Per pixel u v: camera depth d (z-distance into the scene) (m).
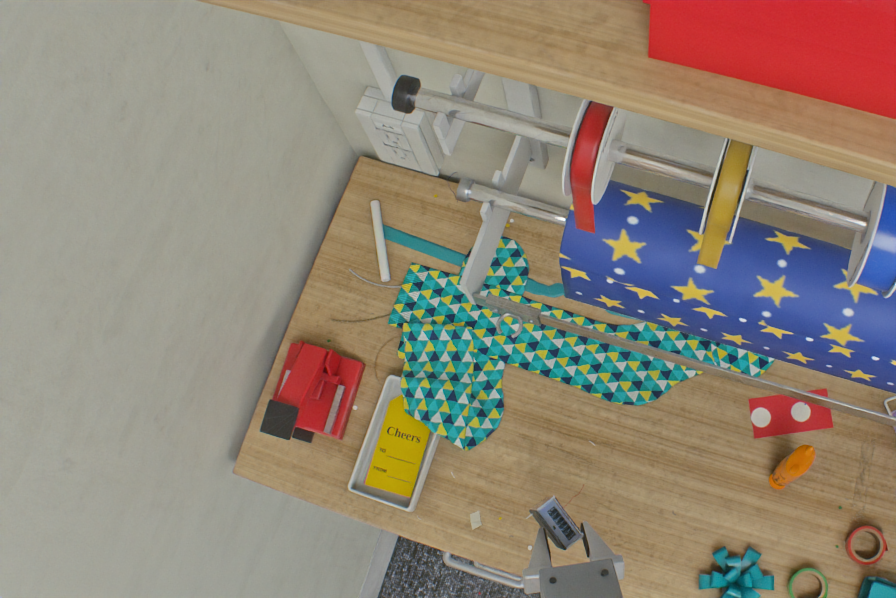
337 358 1.021
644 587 0.980
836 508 1.012
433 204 1.113
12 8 0.534
